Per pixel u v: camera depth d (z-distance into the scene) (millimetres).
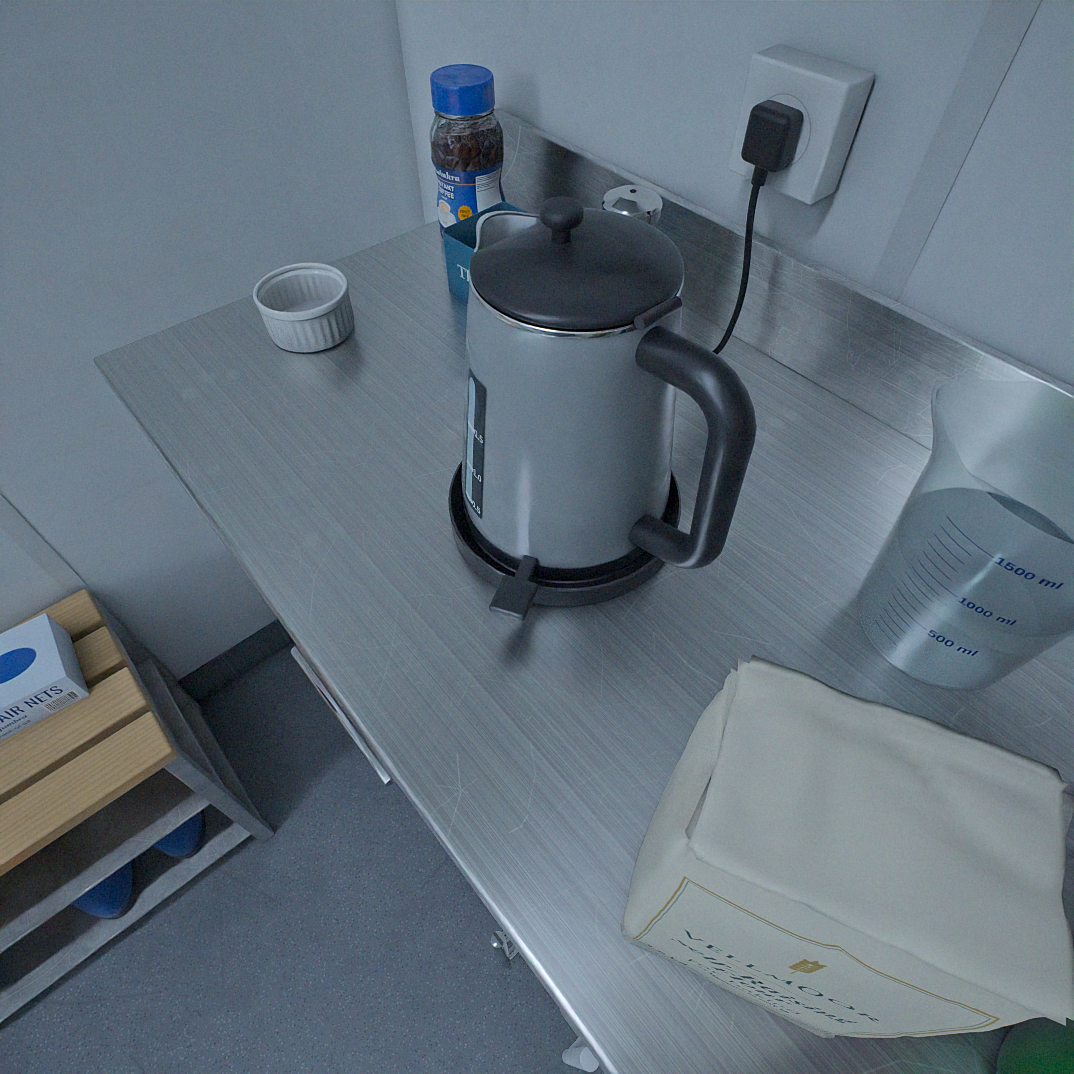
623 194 586
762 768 218
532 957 352
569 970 348
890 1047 329
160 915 1152
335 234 967
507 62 742
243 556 511
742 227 619
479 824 392
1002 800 210
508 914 364
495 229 411
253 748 1331
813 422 604
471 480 456
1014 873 199
